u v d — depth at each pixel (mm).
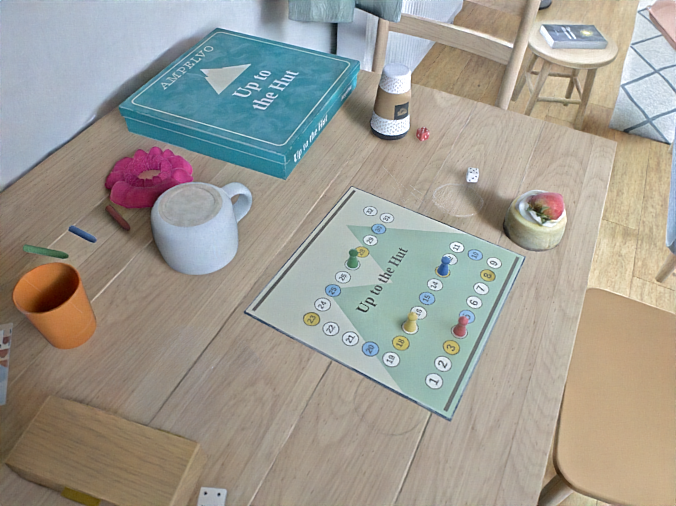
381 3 1140
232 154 790
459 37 1268
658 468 802
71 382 560
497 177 800
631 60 2539
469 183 789
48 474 458
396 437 531
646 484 786
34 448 473
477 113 911
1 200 741
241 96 836
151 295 639
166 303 632
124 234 704
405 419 544
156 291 643
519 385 572
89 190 759
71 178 775
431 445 526
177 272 663
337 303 634
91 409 499
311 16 1127
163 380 565
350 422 540
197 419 538
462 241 706
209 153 809
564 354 599
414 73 2411
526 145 855
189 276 660
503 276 668
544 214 673
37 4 721
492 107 924
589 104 2286
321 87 859
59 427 487
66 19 771
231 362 582
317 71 892
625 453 817
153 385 561
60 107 818
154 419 536
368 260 680
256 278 660
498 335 614
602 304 1009
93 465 465
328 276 661
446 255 689
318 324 614
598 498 780
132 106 812
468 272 671
